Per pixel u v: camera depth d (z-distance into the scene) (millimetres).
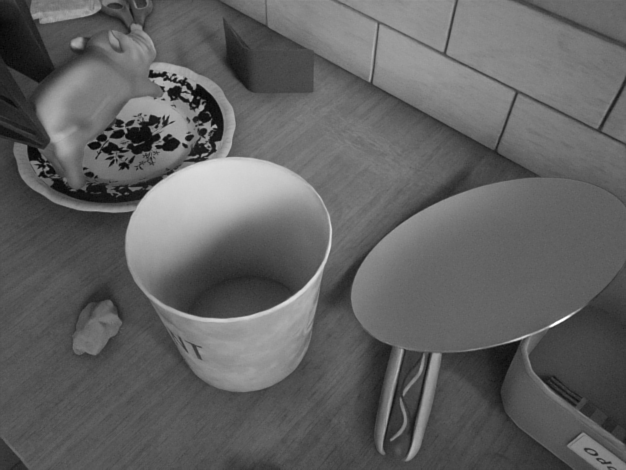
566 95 648
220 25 915
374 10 751
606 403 567
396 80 802
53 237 670
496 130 742
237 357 489
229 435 544
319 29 838
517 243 596
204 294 627
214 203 550
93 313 595
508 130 729
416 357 562
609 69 598
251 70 795
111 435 542
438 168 750
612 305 616
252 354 488
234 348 472
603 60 596
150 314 616
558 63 630
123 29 902
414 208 710
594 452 477
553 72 641
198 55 870
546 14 609
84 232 676
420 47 740
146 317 614
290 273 612
